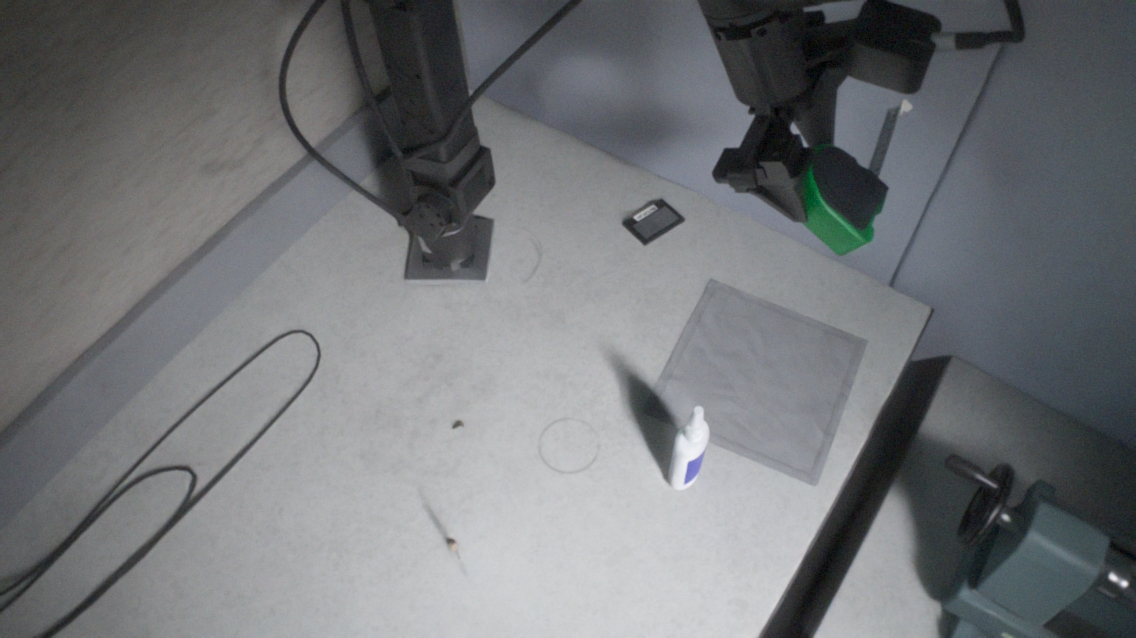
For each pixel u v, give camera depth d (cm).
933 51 41.2
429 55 60.4
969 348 86.0
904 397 99.2
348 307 83.5
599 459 73.5
